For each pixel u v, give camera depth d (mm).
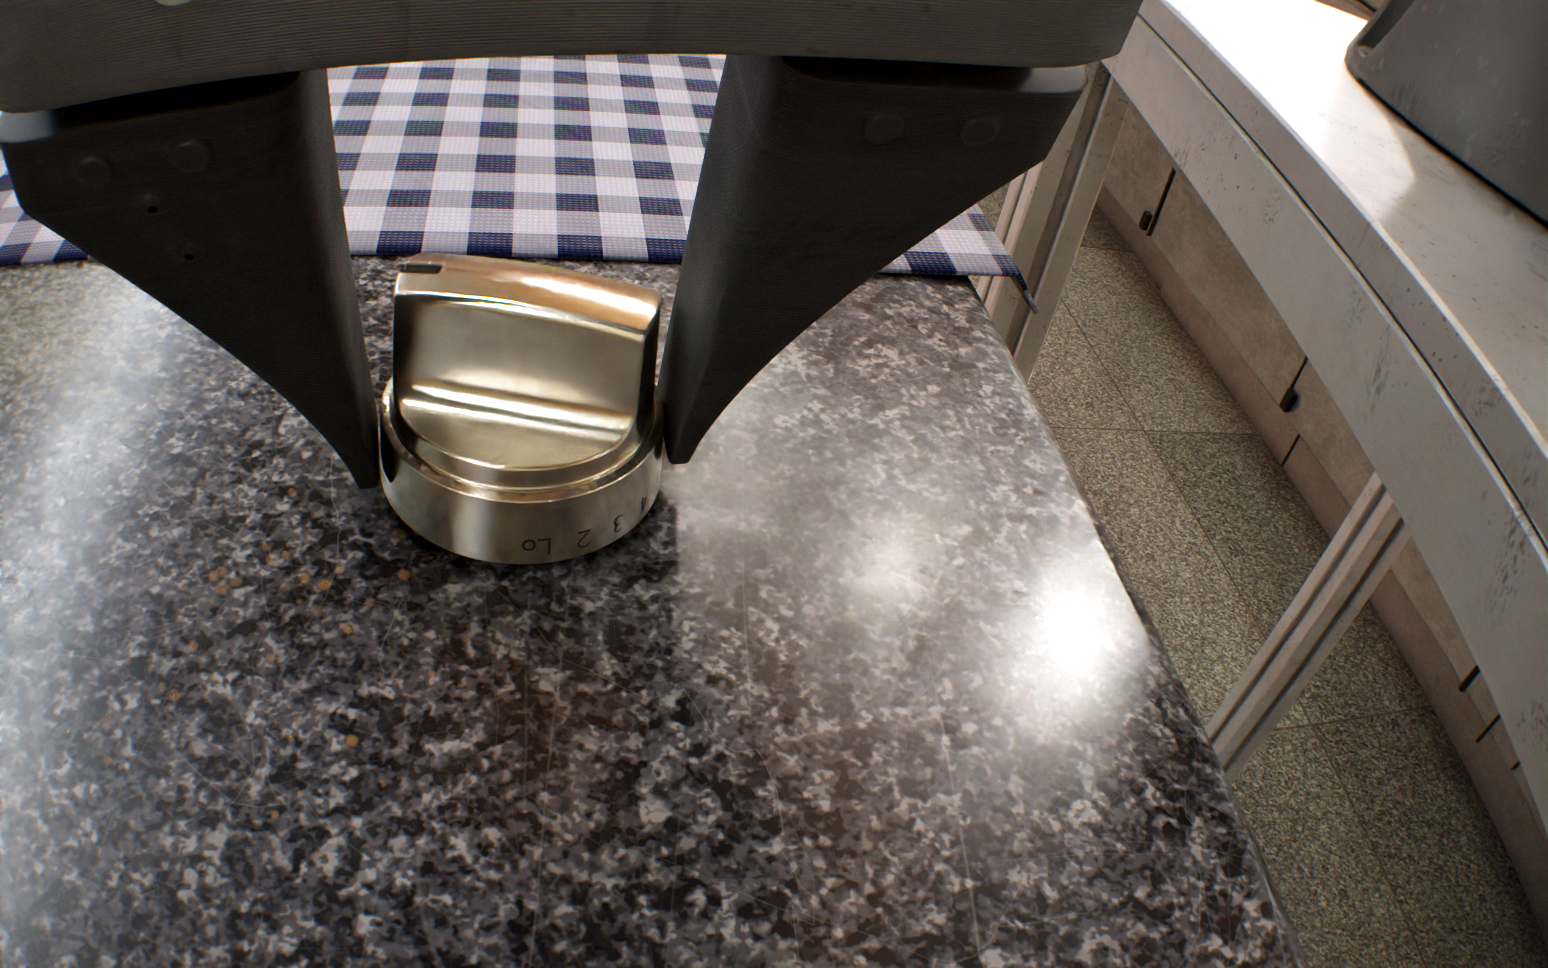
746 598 178
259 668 149
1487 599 238
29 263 208
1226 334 1836
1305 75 408
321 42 85
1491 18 353
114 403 182
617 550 180
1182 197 1950
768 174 123
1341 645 1492
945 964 136
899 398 225
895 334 242
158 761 134
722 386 166
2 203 224
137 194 100
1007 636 181
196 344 199
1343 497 1550
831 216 131
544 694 157
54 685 137
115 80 81
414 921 127
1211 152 405
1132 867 151
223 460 178
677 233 255
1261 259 365
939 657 176
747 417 212
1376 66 415
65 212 98
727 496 194
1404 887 1184
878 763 158
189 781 133
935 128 119
